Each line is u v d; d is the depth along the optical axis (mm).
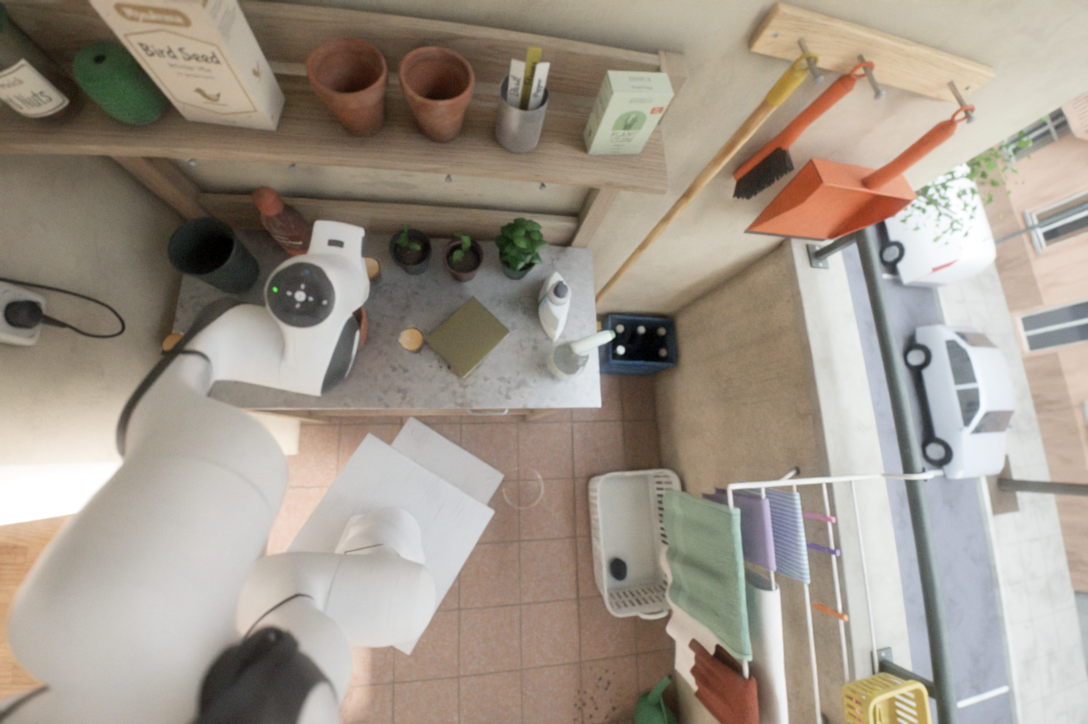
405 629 479
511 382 899
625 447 1802
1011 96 585
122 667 178
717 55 542
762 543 758
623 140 554
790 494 788
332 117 513
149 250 788
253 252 857
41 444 570
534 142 545
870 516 909
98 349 674
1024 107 604
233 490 251
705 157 752
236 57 397
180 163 714
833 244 985
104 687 177
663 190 589
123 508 206
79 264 631
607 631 1618
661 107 502
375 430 1627
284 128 498
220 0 359
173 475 232
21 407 540
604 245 1096
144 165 648
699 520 849
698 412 1513
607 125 519
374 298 884
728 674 713
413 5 468
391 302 889
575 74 537
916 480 781
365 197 851
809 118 603
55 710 183
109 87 406
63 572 176
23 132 436
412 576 509
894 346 840
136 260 755
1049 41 487
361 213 854
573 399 917
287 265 405
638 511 1746
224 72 408
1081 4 433
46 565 180
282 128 497
